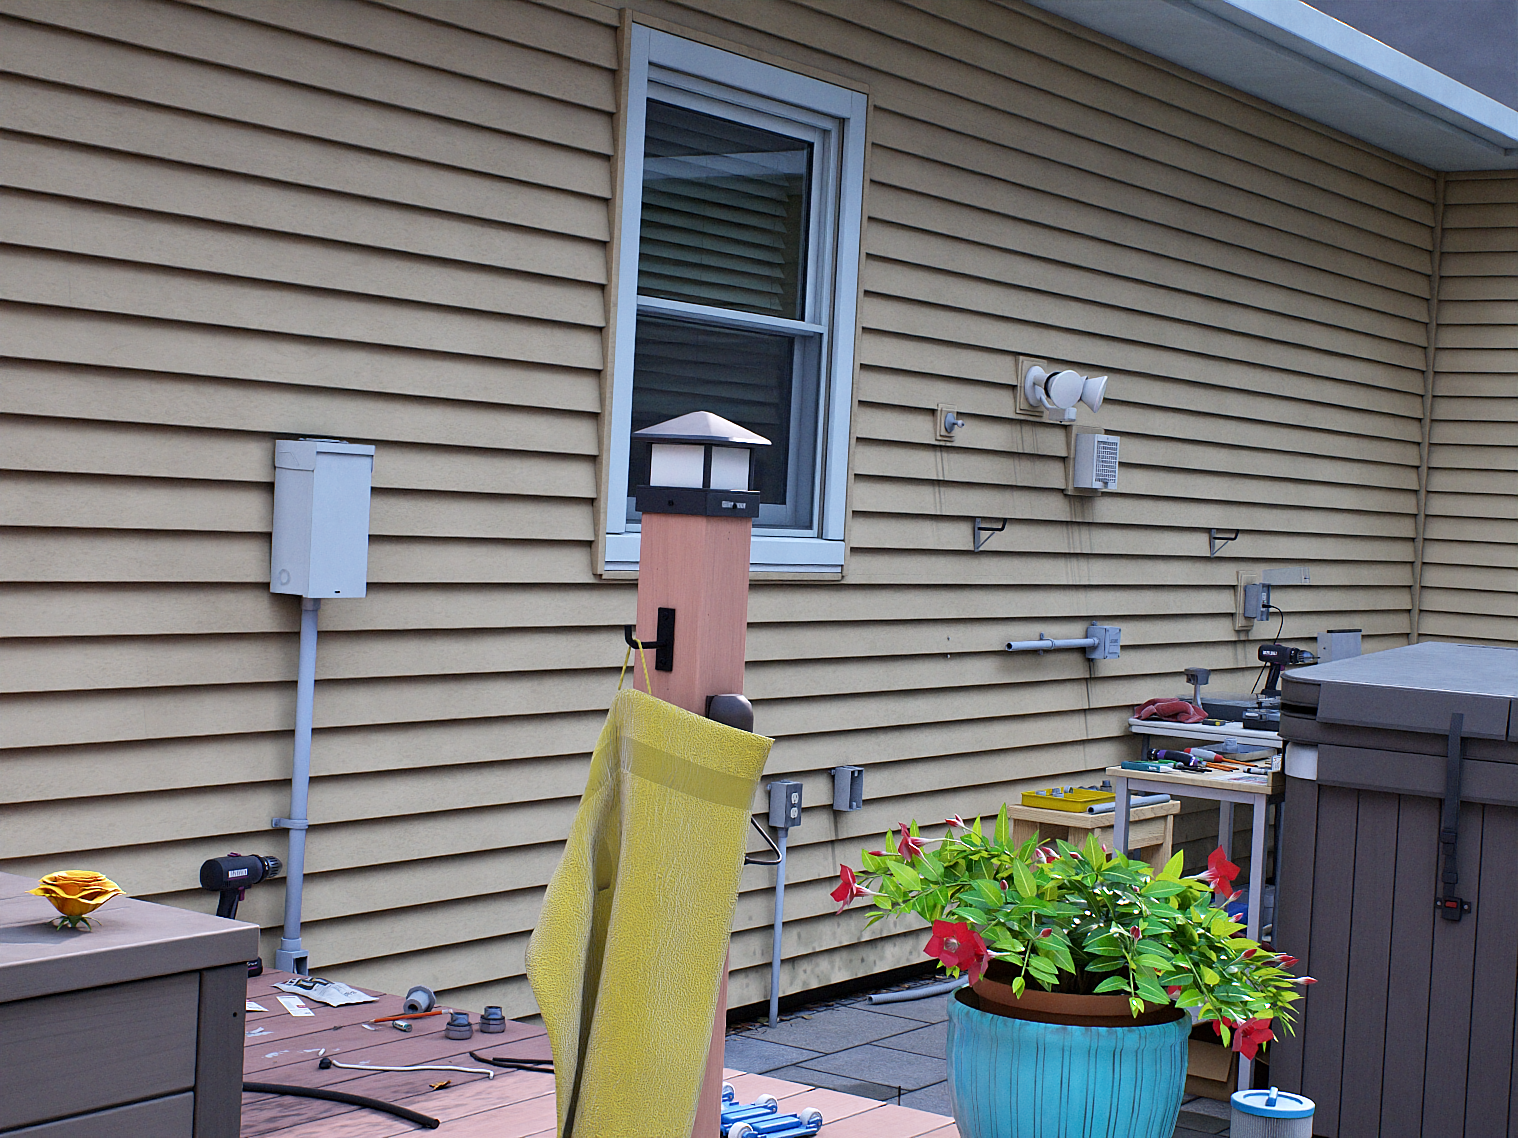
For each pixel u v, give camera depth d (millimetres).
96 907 2314
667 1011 2577
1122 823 5885
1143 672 8246
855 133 6578
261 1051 4185
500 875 5572
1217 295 8549
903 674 6975
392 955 5308
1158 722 8024
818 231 6570
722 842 2608
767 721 6422
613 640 5871
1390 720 5333
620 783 2609
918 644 7028
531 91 5496
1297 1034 5501
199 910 4832
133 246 4592
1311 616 9463
